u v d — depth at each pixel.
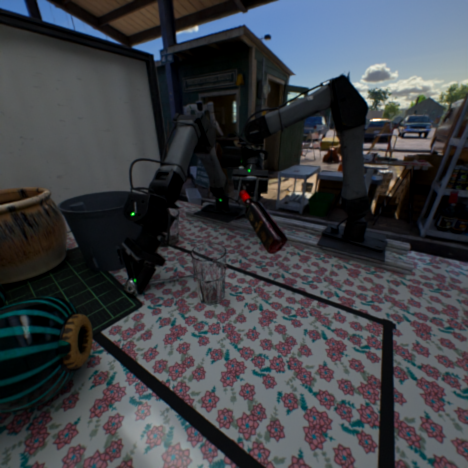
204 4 6.279
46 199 0.601
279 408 0.322
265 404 0.327
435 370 0.368
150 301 0.526
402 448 0.280
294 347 0.411
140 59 0.953
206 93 4.599
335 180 3.173
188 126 0.586
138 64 0.980
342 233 0.726
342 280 0.587
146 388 0.349
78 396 0.340
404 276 0.599
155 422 0.309
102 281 0.593
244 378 0.361
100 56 0.852
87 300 0.527
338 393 0.339
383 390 0.341
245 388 0.347
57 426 0.306
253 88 4.113
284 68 4.995
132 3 6.467
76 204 0.647
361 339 0.424
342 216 2.987
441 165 2.363
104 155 0.946
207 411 0.320
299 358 0.391
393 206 2.877
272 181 4.982
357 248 0.667
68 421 0.311
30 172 0.755
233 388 0.348
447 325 0.451
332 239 0.722
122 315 0.483
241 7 5.821
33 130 0.735
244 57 3.956
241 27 3.334
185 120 0.596
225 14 6.226
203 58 4.364
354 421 0.306
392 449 0.279
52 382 0.295
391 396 0.334
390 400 0.329
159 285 0.579
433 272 0.613
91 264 0.628
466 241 2.212
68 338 0.311
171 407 0.325
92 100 0.861
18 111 0.692
